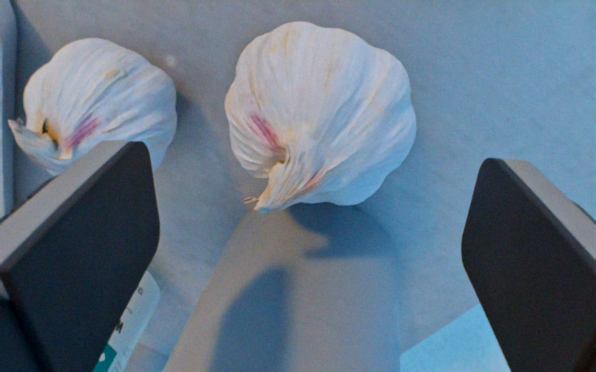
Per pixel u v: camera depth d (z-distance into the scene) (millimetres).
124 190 60
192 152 153
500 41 107
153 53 130
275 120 92
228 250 145
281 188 91
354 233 141
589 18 98
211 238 180
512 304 54
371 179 101
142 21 123
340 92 87
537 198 51
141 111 111
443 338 451
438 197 144
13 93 145
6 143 156
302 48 90
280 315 108
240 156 105
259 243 135
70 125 103
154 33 125
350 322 112
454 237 154
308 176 91
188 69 131
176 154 155
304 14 114
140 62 114
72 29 128
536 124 120
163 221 180
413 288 176
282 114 90
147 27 124
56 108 102
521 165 61
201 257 190
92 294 50
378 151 94
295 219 141
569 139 120
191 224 177
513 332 53
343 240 136
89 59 105
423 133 130
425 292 177
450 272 166
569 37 102
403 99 95
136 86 110
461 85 118
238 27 119
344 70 87
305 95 88
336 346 104
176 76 134
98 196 51
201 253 188
